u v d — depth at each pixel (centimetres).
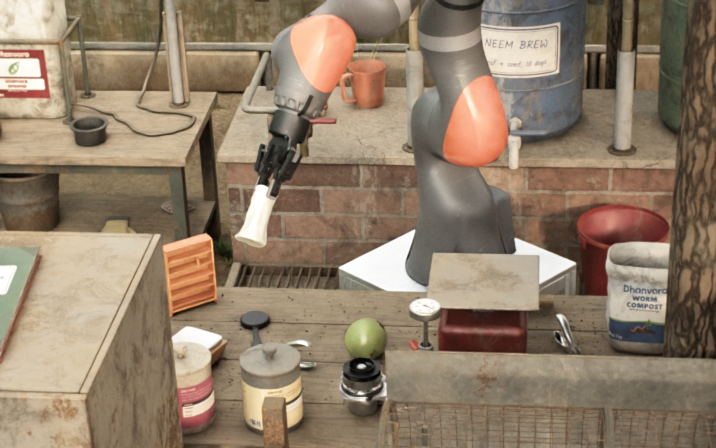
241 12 618.2
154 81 632.8
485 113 337.8
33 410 204.7
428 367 248.6
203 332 303.9
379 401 289.0
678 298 243.6
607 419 223.7
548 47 437.2
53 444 206.9
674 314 245.5
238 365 301.7
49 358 211.9
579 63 449.0
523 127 447.5
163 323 245.3
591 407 248.5
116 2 621.5
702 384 244.3
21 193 487.2
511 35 434.7
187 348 282.6
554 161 441.8
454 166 354.2
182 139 470.2
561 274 362.3
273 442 255.8
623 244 299.5
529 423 251.3
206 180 510.9
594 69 613.1
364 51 619.7
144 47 628.5
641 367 244.1
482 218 353.4
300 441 278.8
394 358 248.5
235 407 289.1
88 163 463.0
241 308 320.9
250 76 627.0
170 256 316.0
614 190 445.5
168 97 499.5
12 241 242.5
